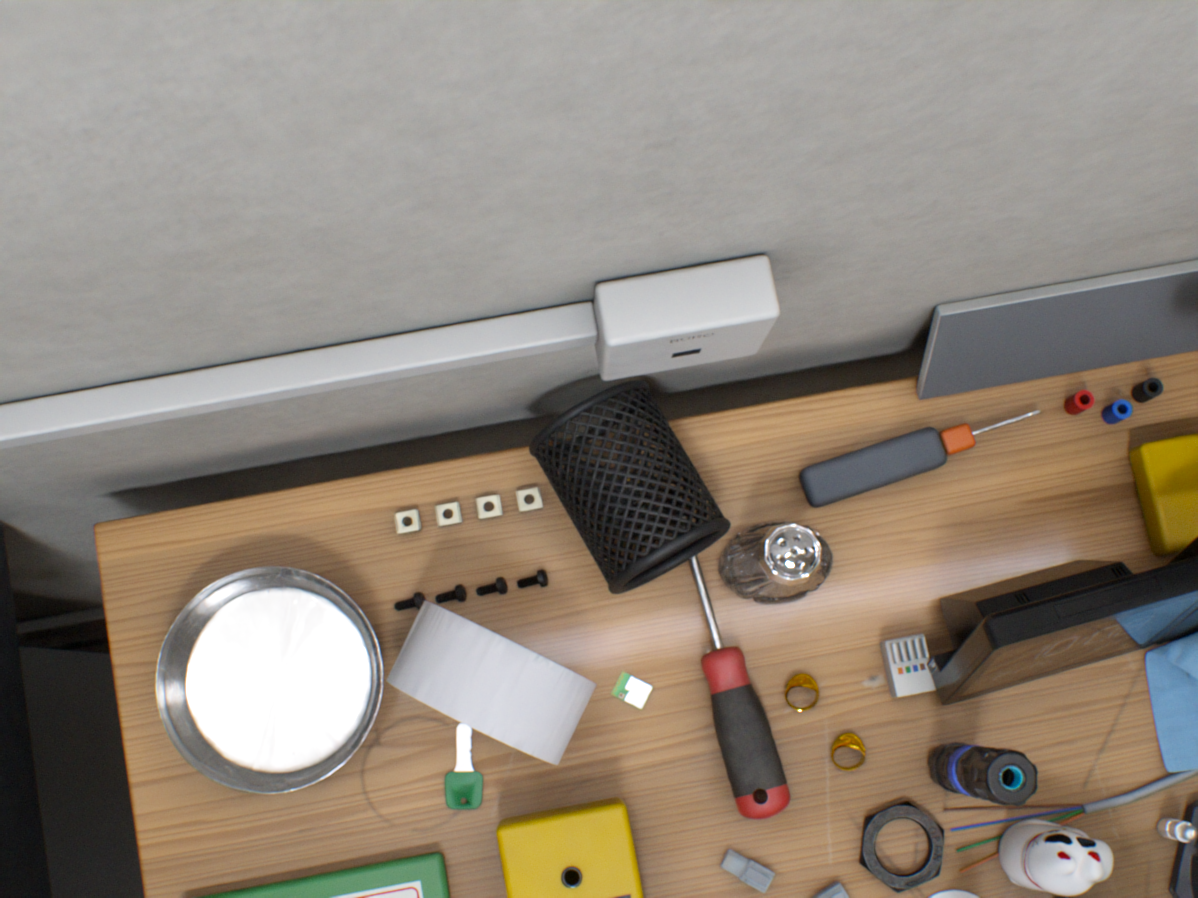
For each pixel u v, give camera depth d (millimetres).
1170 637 889
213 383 682
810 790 887
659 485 900
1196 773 889
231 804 877
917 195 626
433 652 800
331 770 842
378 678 851
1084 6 456
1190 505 893
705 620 901
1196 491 894
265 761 869
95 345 618
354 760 882
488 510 908
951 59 480
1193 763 889
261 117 425
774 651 899
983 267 781
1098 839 887
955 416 924
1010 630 775
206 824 875
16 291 533
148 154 435
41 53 363
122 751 1450
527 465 912
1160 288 864
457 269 608
